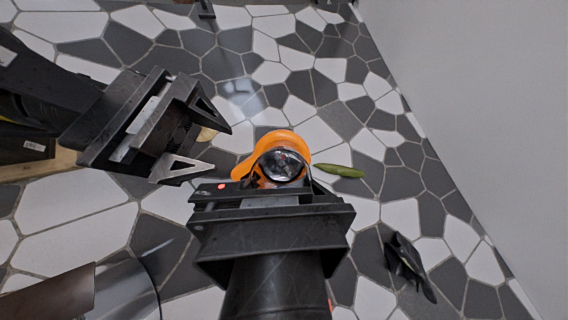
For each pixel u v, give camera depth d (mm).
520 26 332
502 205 426
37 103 106
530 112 346
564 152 326
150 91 123
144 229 335
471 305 410
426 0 454
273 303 55
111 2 472
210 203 91
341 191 434
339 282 370
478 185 457
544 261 395
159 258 326
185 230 346
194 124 171
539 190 366
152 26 475
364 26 652
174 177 134
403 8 511
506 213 424
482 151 428
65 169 331
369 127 515
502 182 413
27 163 323
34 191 326
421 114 540
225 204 97
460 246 451
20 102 106
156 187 359
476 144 435
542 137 342
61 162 331
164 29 479
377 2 586
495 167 415
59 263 303
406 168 494
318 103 507
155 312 292
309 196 97
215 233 74
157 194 356
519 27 333
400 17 525
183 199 361
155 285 314
